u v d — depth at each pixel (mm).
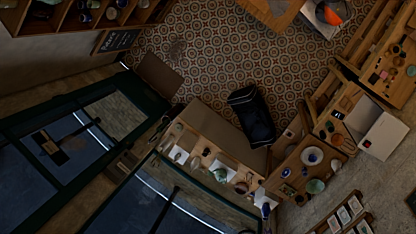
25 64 1063
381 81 1595
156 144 1985
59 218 774
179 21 2538
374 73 1584
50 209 762
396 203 961
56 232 740
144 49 2509
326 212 1359
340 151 1785
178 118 1911
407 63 1605
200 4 2554
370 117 1661
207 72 2486
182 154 1614
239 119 2267
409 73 1593
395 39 1622
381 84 1593
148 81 2470
